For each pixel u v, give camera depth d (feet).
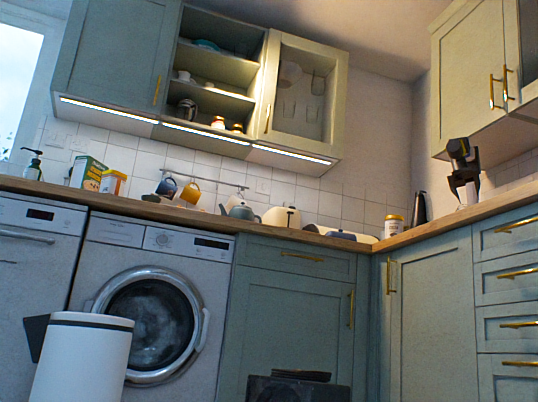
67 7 9.112
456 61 8.053
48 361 4.856
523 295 4.777
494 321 5.089
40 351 5.031
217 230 7.084
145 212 6.571
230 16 9.793
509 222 5.134
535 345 4.549
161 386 6.187
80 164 6.853
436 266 6.144
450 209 9.141
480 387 5.069
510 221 5.111
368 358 7.071
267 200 9.326
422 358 6.061
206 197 8.944
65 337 4.880
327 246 7.335
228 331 6.542
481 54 7.486
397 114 10.977
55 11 9.100
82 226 6.261
